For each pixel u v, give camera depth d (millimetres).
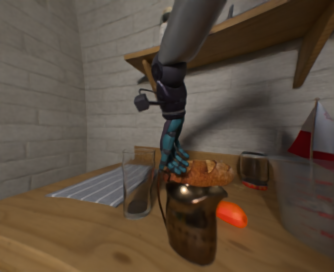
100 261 247
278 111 650
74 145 1132
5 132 855
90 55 1151
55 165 1038
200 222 230
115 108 1068
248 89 691
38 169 967
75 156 1142
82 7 1148
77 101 1149
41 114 966
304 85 621
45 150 988
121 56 1027
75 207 393
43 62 985
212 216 231
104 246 271
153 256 250
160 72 280
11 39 889
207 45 611
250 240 298
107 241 280
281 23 542
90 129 1195
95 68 1137
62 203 418
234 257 260
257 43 627
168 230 266
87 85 1185
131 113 1006
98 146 1160
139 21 944
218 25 539
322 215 288
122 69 1022
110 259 248
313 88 613
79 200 427
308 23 562
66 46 1100
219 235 299
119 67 1033
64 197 451
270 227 343
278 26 553
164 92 292
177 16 223
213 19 222
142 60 725
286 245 302
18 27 915
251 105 687
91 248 269
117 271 231
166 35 246
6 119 857
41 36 990
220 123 741
